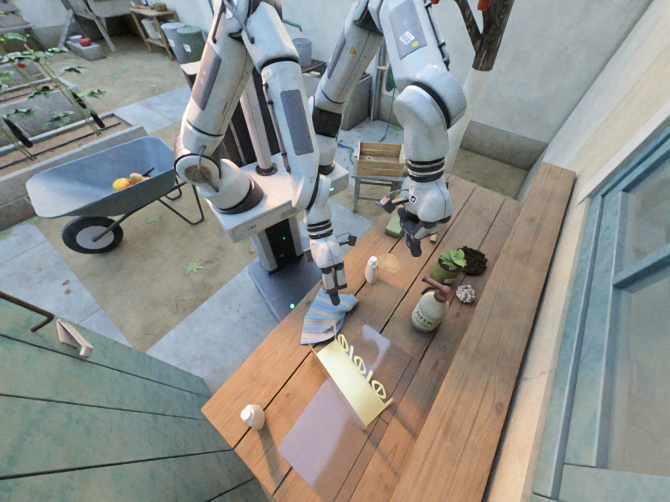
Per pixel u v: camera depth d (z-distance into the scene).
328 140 0.908
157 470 0.644
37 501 0.380
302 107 0.476
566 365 0.467
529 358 0.580
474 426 0.500
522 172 2.710
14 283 1.832
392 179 1.935
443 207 0.406
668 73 0.757
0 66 3.541
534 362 0.551
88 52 4.646
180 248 2.041
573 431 0.384
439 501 0.435
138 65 4.619
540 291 0.687
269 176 0.962
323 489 0.600
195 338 1.600
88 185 1.876
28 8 4.733
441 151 0.373
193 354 1.541
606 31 1.845
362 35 0.564
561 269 0.684
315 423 0.679
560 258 0.729
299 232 1.523
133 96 3.801
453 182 1.322
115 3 4.516
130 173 2.014
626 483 0.282
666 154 0.581
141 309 1.718
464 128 2.124
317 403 0.707
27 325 0.579
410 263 1.003
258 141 0.870
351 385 0.733
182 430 0.875
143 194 1.768
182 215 2.085
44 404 0.490
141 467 0.603
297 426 0.675
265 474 0.616
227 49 0.483
